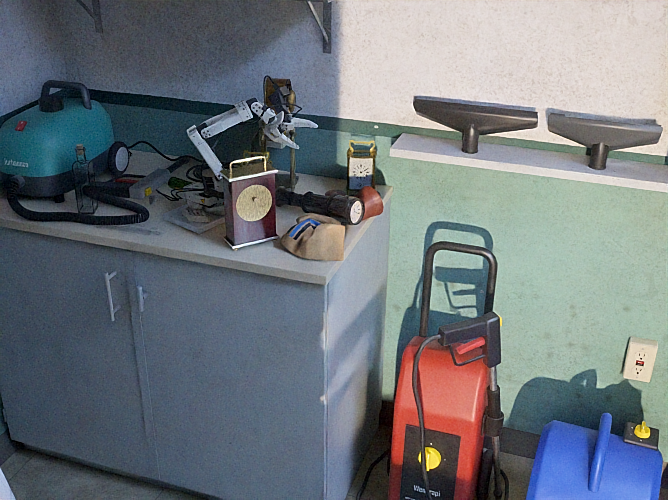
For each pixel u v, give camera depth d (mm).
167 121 2485
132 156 2517
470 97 2140
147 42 2390
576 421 2464
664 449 2405
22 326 2283
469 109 2085
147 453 2340
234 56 2316
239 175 1888
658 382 2316
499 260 2317
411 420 2177
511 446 2584
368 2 2119
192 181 2343
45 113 2202
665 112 1992
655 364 2295
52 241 2103
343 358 2128
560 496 1985
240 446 2200
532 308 2347
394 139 2263
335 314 1990
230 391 2124
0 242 2168
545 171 2024
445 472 2196
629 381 2345
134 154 2533
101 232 2044
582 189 2147
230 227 1947
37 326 2262
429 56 2128
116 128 2559
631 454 2022
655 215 2111
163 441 2294
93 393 2305
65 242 2090
